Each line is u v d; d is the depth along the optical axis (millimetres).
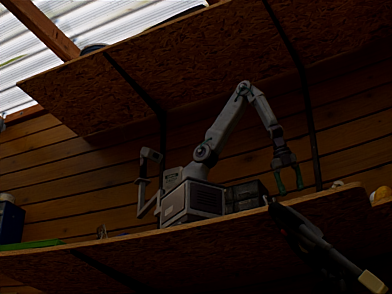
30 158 3256
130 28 2898
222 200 1799
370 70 2160
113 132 2957
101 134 3005
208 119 2606
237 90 1984
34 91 2769
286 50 2336
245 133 2421
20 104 3544
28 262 2025
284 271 1906
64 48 2897
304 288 1806
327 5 2084
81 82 2670
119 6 2770
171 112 2782
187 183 1786
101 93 2728
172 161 2594
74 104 2827
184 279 2046
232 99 1987
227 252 1755
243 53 2384
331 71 2299
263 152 2300
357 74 2196
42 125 3371
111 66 2550
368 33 2178
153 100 2734
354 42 2236
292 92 2380
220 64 2461
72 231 2715
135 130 2865
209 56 2425
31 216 2959
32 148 3300
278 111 2372
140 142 2795
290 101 2360
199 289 2092
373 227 1551
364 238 1632
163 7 2784
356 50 2266
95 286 2224
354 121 2083
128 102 2768
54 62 3169
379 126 1987
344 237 1622
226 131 1939
